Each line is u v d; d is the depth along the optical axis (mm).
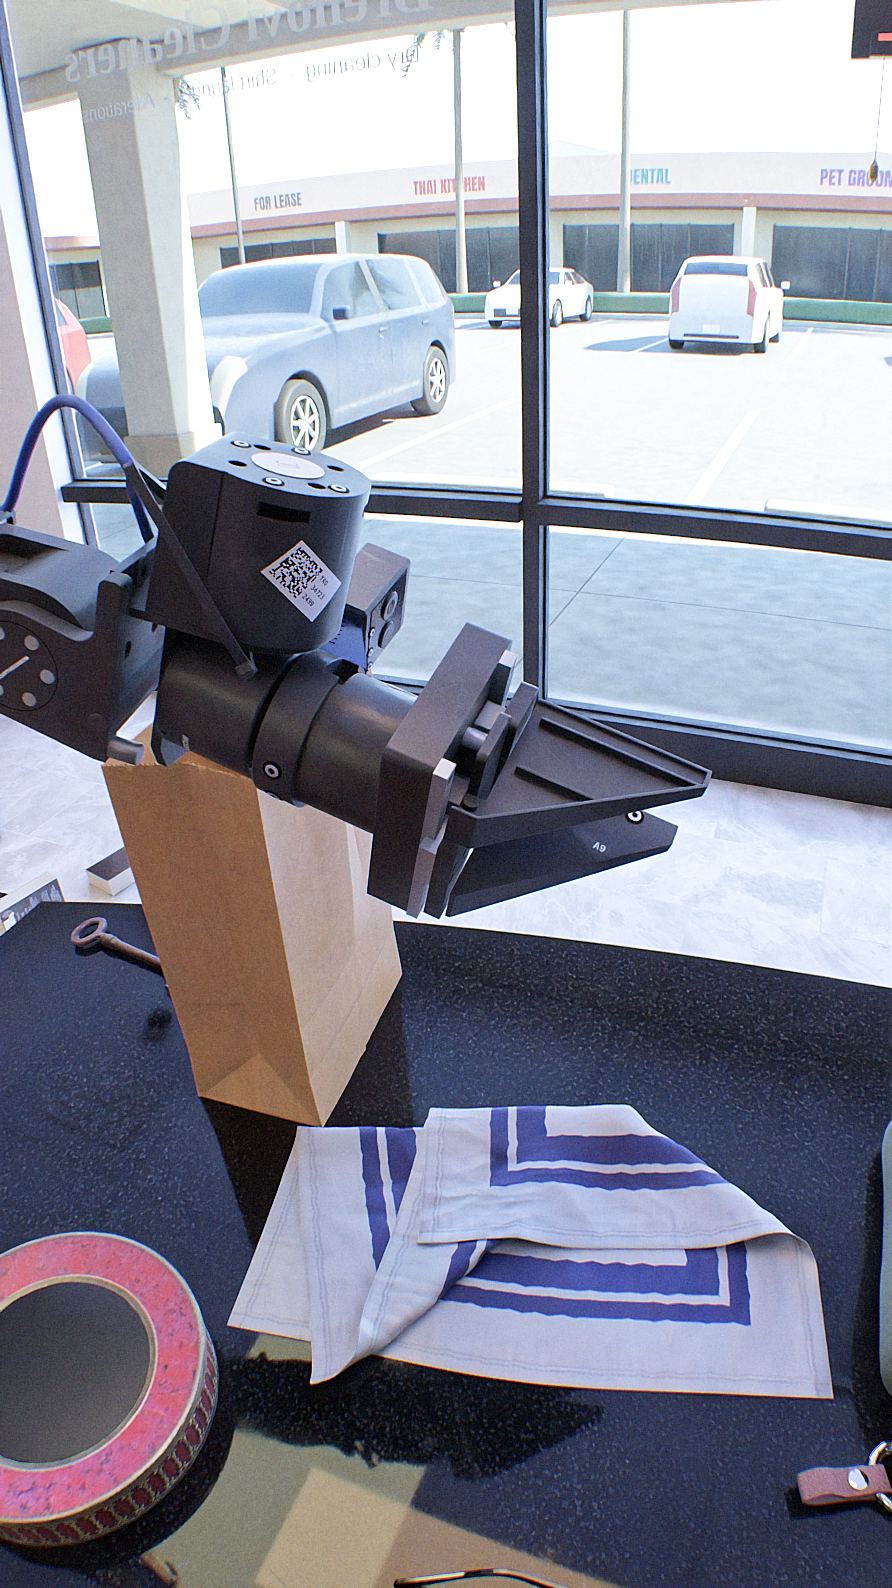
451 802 323
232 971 531
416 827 321
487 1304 459
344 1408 413
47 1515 334
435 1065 610
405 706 338
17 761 2919
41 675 325
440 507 2515
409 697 345
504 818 308
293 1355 437
